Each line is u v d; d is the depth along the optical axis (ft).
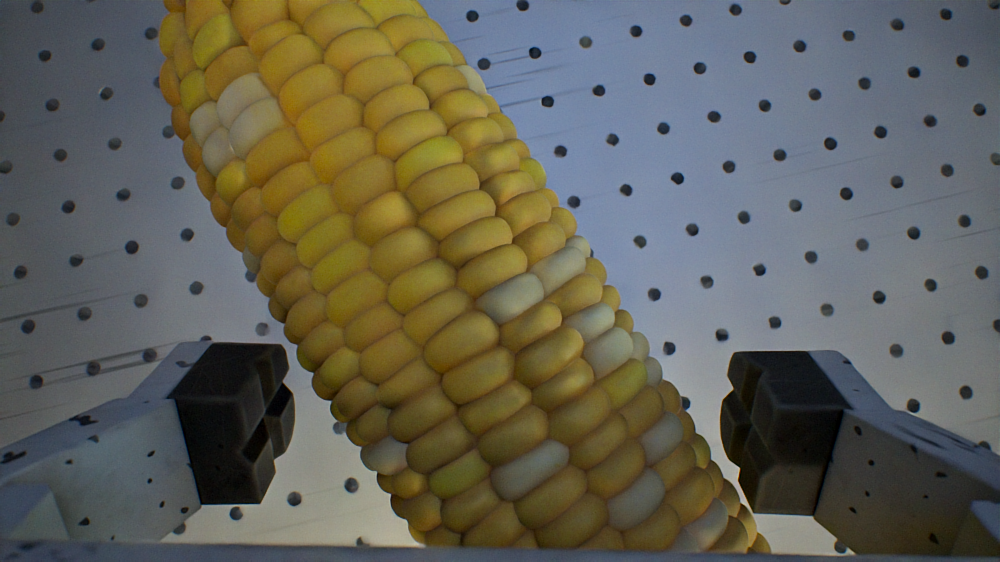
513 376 0.263
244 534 0.906
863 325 0.961
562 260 0.279
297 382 0.935
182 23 0.314
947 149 1.001
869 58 1.019
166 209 0.966
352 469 0.920
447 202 0.266
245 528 0.907
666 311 0.959
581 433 0.257
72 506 0.239
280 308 0.308
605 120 0.997
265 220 0.285
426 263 0.263
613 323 0.290
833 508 0.277
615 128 0.996
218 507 0.910
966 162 0.999
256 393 0.286
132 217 0.964
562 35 1.015
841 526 0.275
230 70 0.280
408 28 0.294
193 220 0.965
